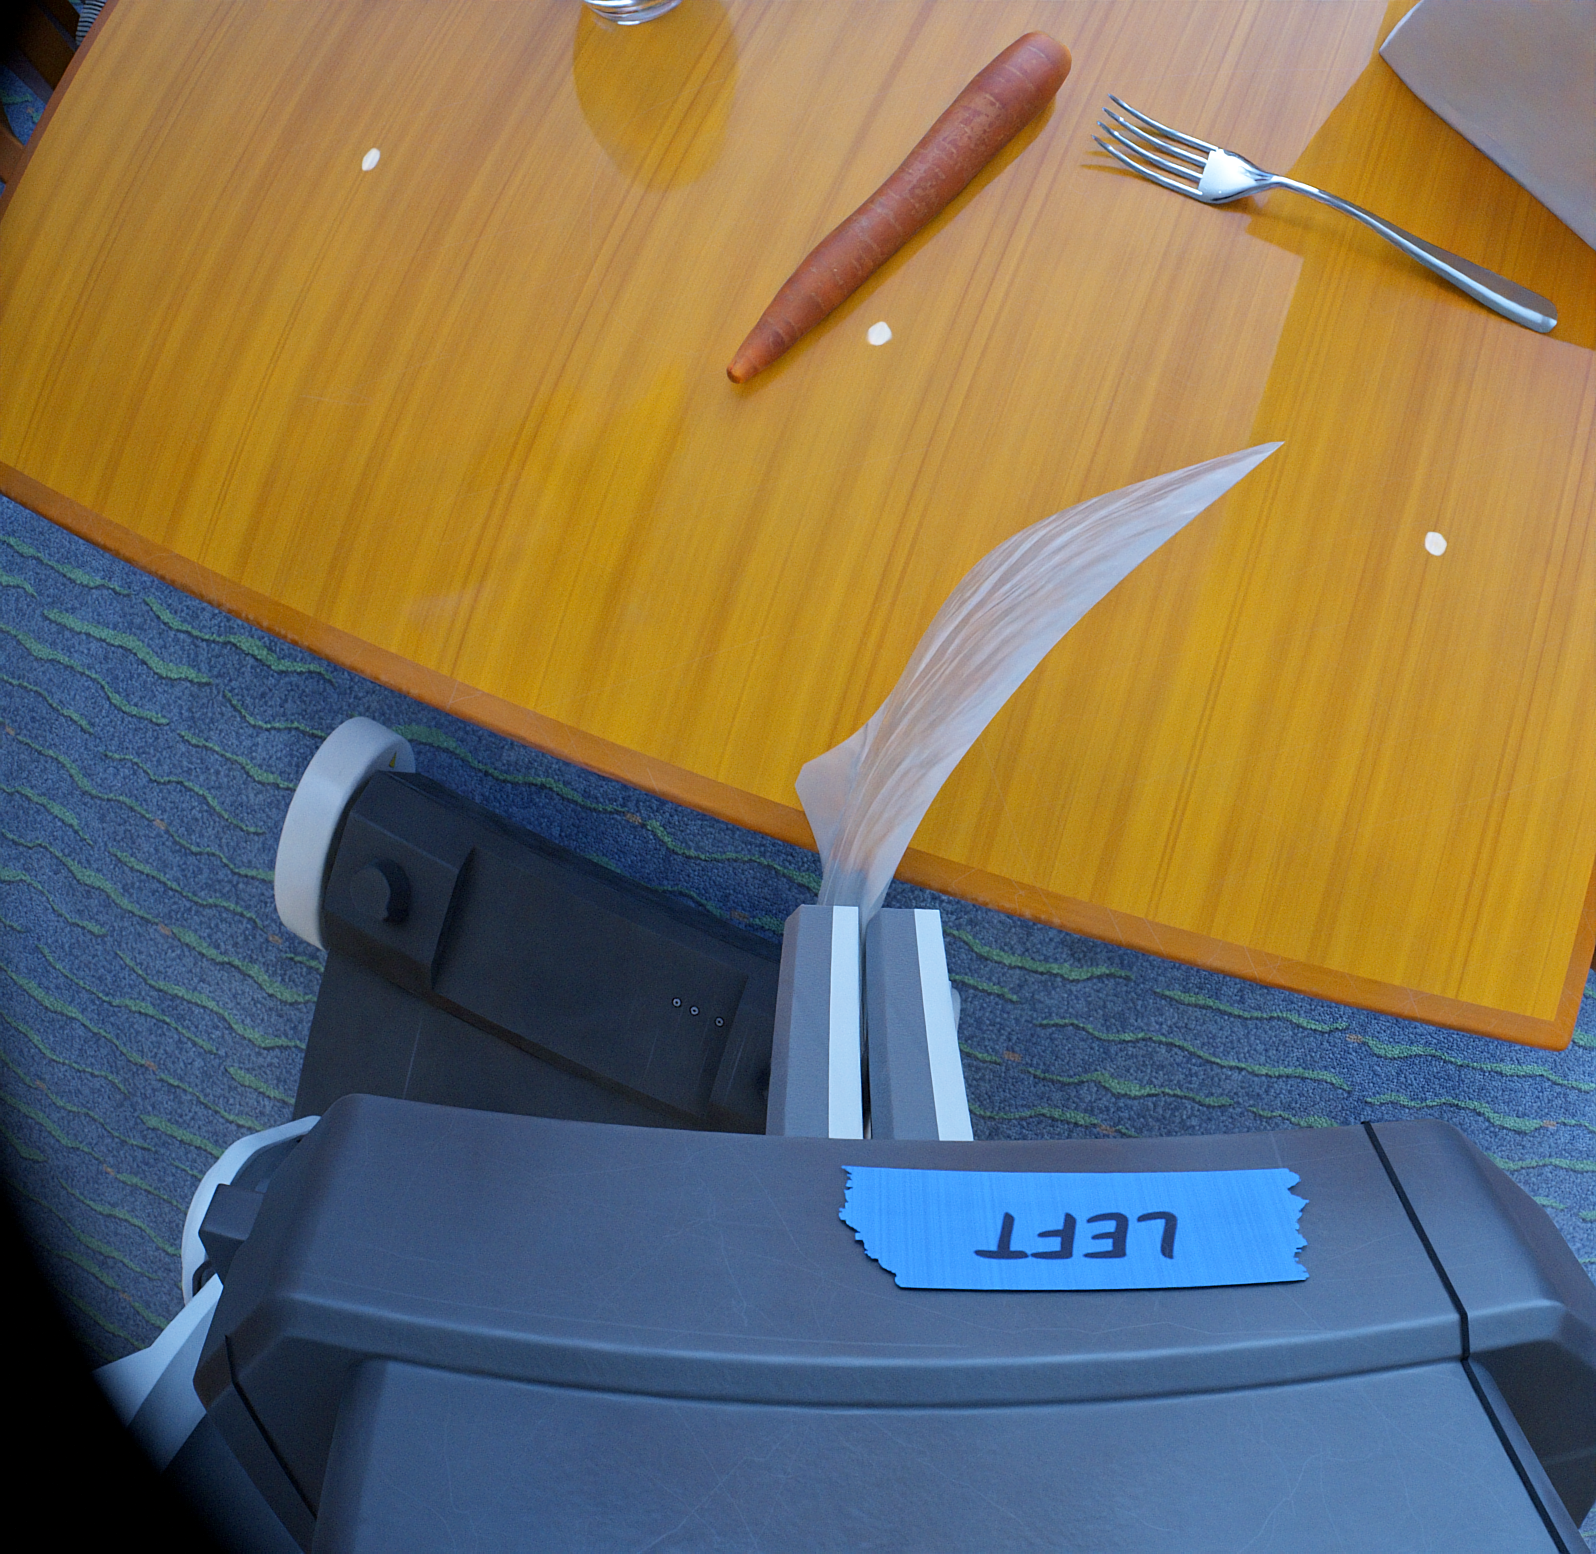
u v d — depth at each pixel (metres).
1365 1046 1.244
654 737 0.385
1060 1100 1.131
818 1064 0.111
